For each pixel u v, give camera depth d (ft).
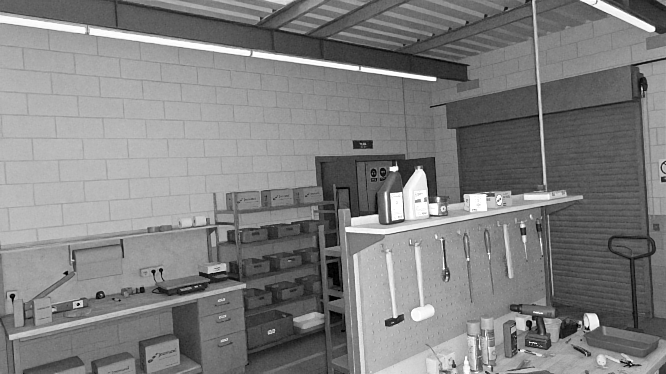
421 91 24.749
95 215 14.440
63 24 11.952
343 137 21.096
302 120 19.657
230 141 17.479
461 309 7.587
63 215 13.888
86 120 14.371
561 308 19.628
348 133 21.298
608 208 18.676
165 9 13.566
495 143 22.452
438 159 25.205
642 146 17.613
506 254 8.240
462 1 15.681
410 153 23.995
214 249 16.917
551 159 20.384
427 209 6.393
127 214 15.043
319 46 17.433
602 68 18.705
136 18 13.203
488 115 21.631
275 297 17.317
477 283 7.901
